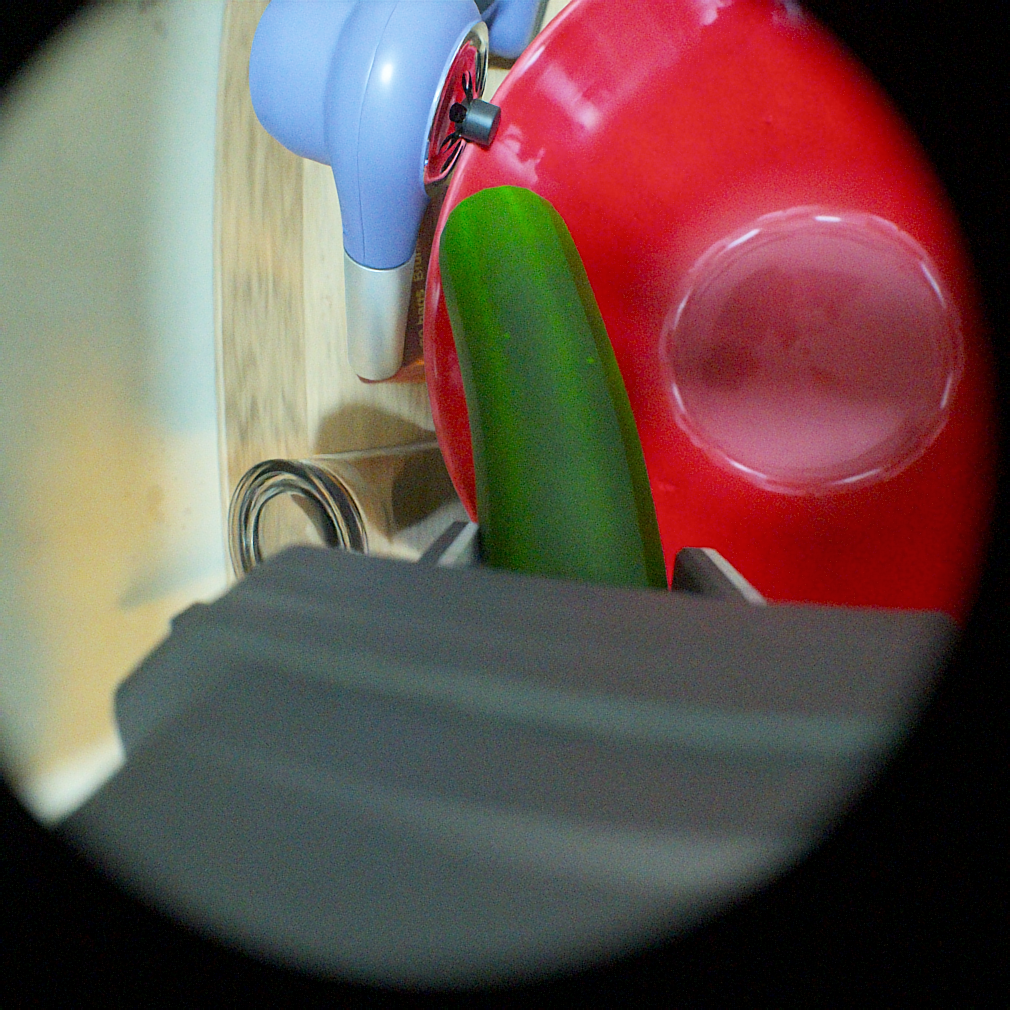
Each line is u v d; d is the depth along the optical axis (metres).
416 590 0.059
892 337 0.216
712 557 0.107
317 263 0.446
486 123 0.178
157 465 0.357
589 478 0.106
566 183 0.227
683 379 0.280
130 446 0.340
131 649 0.339
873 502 0.215
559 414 0.111
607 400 0.113
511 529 0.110
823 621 0.051
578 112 0.204
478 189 0.207
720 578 0.093
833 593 0.189
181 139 0.357
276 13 0.154
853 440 0.228
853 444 0.228
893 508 0.206
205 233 0.382
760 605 0.055
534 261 0.117
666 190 0.245
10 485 0.274
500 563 0.110
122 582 0.335
